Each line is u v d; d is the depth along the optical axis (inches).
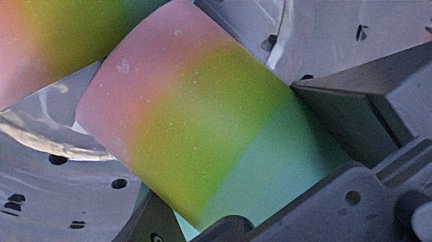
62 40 4.66
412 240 2.46
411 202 2.38
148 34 5.18
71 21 4.63
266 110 5.31
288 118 5.40
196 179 5.22
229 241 2.84
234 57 5.56
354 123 4.23
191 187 5.29
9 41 4.10
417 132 3.18
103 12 4.98
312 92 4.96
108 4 4.99
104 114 5.33
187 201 5.46
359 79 3.92
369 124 3.80
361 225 2.53
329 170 5.27
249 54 5.96
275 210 5.10
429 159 2.53
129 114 5.20
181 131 5.12
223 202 5.21
